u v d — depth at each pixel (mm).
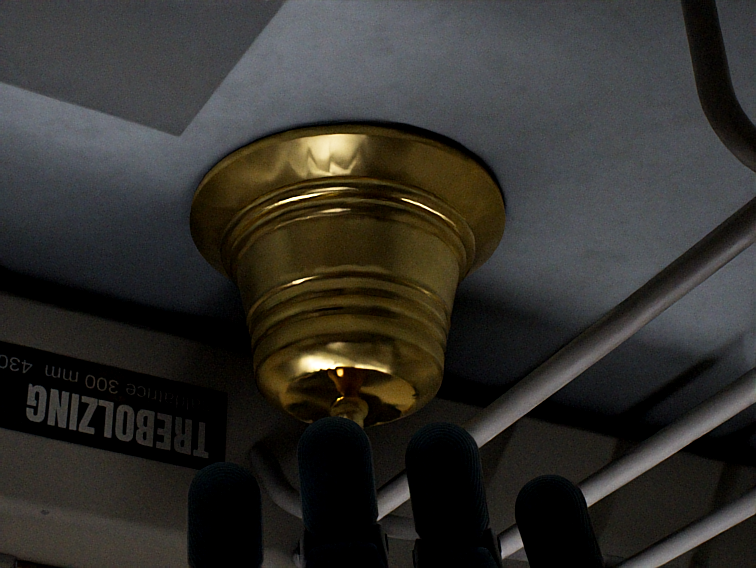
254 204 349
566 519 250
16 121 342
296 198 344
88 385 381
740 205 366
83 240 383
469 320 414
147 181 361
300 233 343
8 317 381
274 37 317
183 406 390
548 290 401
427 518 269
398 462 411
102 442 375
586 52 319
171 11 310
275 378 341
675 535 370
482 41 317
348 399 341
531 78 327
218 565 271
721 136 247
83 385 381
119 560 381
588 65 323
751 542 453
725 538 449
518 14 310
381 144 340
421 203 345
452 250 354
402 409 350
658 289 268
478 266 383
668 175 356
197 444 386
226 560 271
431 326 341
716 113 246
